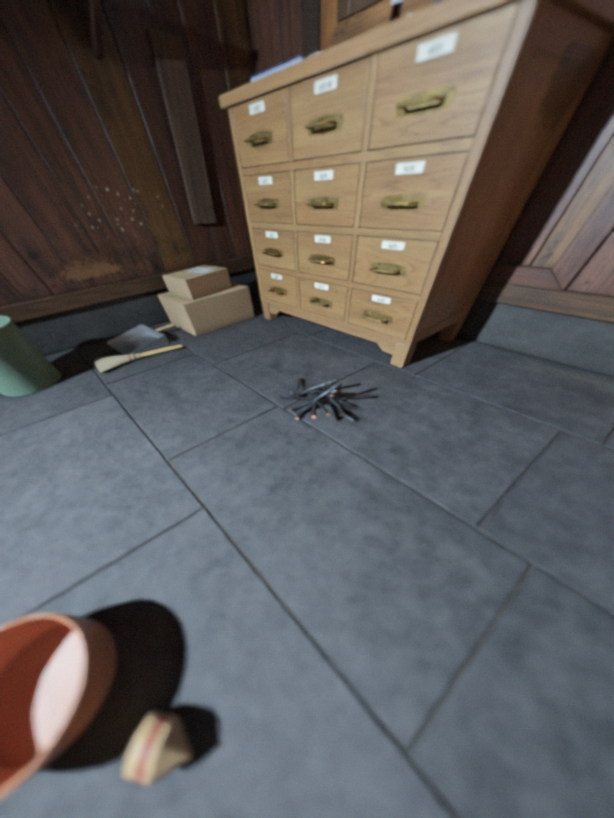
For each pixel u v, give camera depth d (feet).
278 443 2.543
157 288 4.560
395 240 2.483
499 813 1.024
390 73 1.831
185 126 3.526
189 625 1.522
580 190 2.367
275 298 4.311
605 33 1.752
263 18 3.186
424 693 1.271
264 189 3.146
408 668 1.338
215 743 1.194
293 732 1.204
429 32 1.604
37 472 2.448
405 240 2.423
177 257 4.505
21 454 2.635
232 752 1.172
